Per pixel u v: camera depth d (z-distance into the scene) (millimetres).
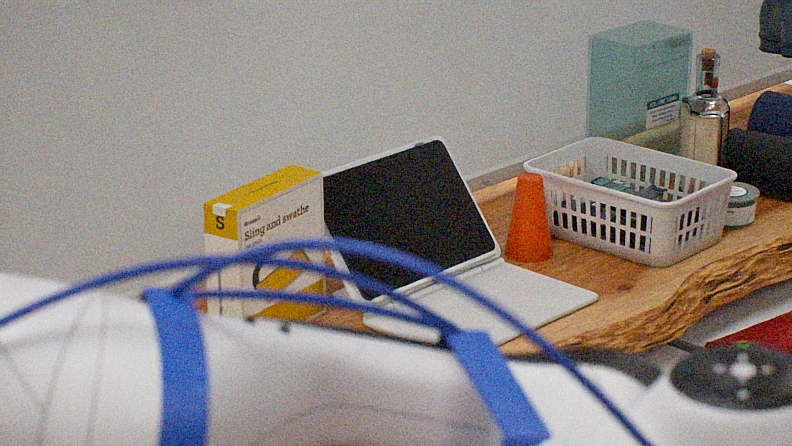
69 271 2262
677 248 2510
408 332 2297
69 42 2177
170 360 874
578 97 2888
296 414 941
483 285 2436
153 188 2324
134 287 2343
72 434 859
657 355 2464
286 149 2471
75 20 2175
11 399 861
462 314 2348
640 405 861
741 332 2492
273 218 2242
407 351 965
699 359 861
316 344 947
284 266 902
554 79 2835
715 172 2598
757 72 3230
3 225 2175
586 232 2591
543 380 957
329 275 917
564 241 2606
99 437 859
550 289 2422
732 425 821
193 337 888
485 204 2748
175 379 869
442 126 2680
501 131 2777
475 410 966
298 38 2436
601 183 2625
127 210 2303
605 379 945
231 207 2191
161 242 2356
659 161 2659
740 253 2565
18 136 2159
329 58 2485
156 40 2268
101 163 2256
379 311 967
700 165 2613
